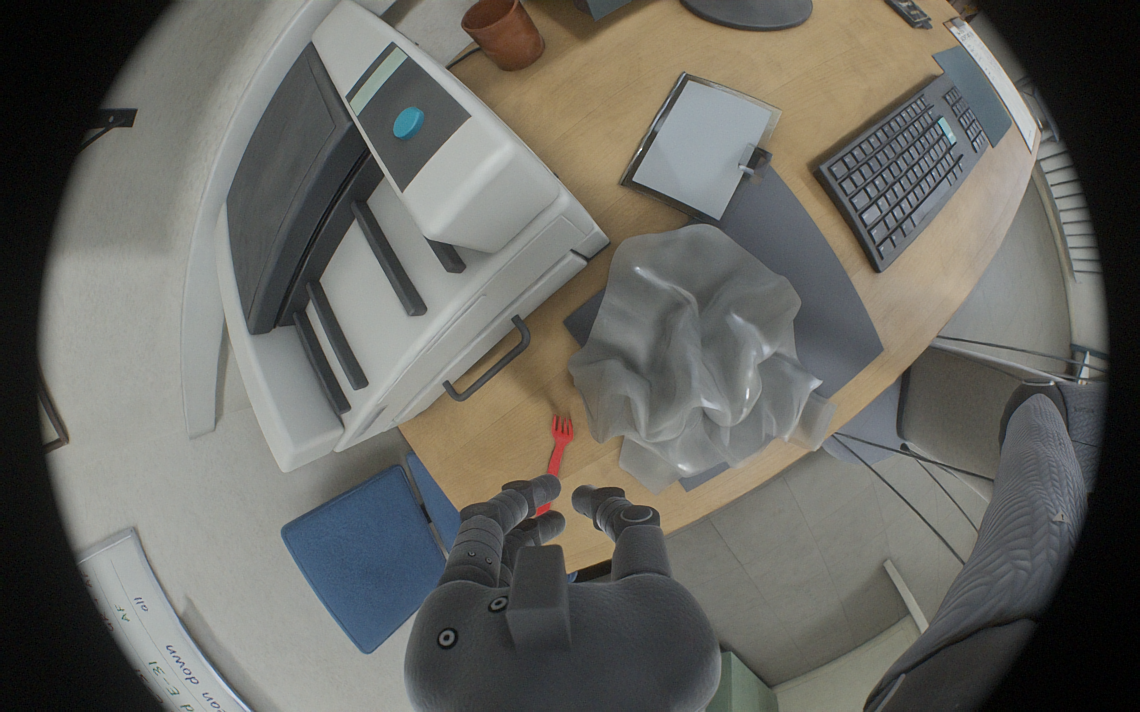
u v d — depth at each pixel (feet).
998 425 0.813
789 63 0.740
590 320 1.142
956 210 0.601
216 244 0.757
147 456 0.927
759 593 3.554
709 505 1.142
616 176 1.041
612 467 1.227
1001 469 0.213
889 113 0.590
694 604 0.282
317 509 1.871
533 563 0.267
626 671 0.188
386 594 2.090
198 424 1.483
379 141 0.428
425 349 0.776
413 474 2.829
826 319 0.904
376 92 0.416
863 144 0.671
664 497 1.188
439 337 0.773
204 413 1.500
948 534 2.371
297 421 0.748
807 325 0.929
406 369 0.804
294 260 0.663
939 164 0.550
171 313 0.868
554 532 0.697
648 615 0.256
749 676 3.313
